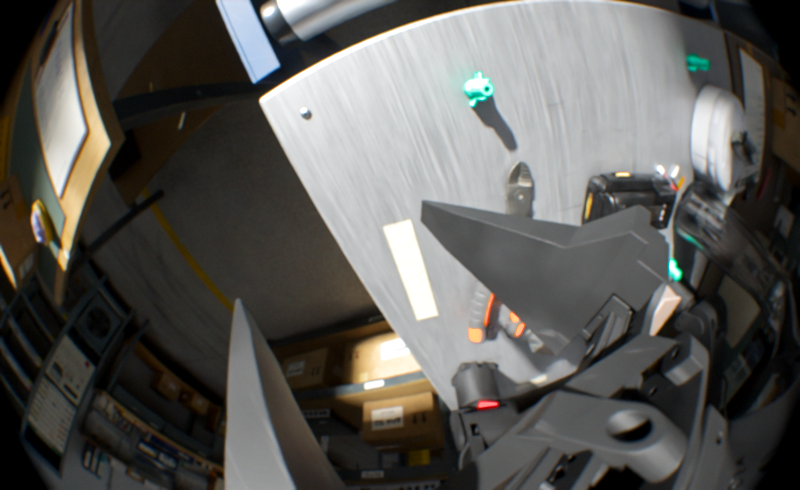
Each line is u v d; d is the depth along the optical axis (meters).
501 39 0.139
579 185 0.203
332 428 1.273
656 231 0.062
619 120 0.166
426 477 0.695
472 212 0.091
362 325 1.451
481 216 0.088
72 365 0.666
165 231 1.146
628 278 0.056
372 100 0.165
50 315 0.666
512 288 0.091
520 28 0.133
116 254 1.203
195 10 0.421
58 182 0.146
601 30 0.122
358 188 0.201
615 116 0.164
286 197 1.106
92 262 1.225
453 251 0.103
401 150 0.186
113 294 1.437
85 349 1.001
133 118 0.206
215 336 1.666
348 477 0.767
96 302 1.121
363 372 1.287
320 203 0.206
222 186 1.046
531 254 0.078
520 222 0.082
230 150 0.959
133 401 1.095
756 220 0.224
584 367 0.054
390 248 0.233
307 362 1.506
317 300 1.455
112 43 0.447
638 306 0.055
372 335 1.479
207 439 2.065
